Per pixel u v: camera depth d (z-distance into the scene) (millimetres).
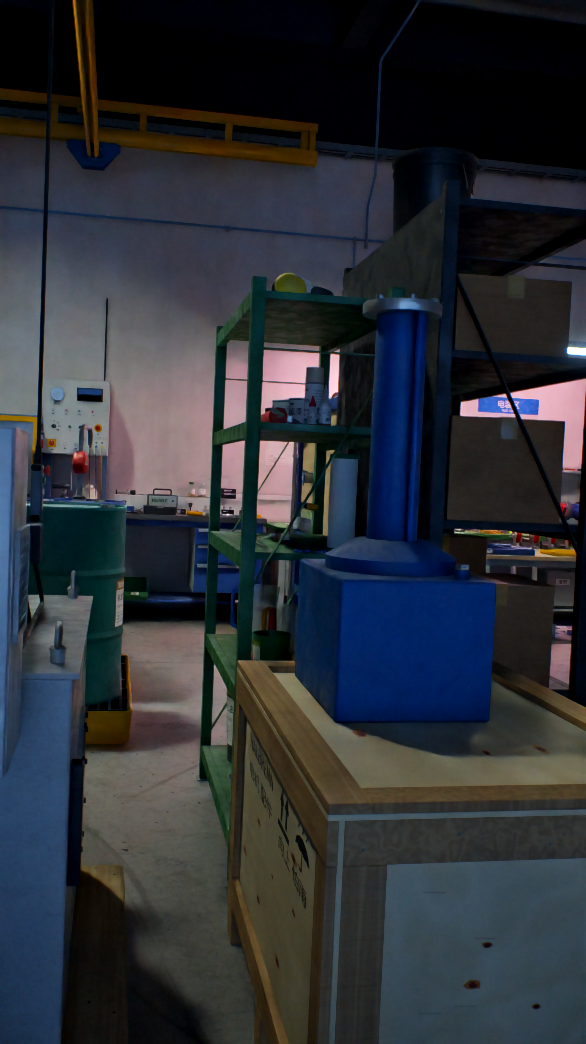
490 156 8406
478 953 1498
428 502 2638
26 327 7774
